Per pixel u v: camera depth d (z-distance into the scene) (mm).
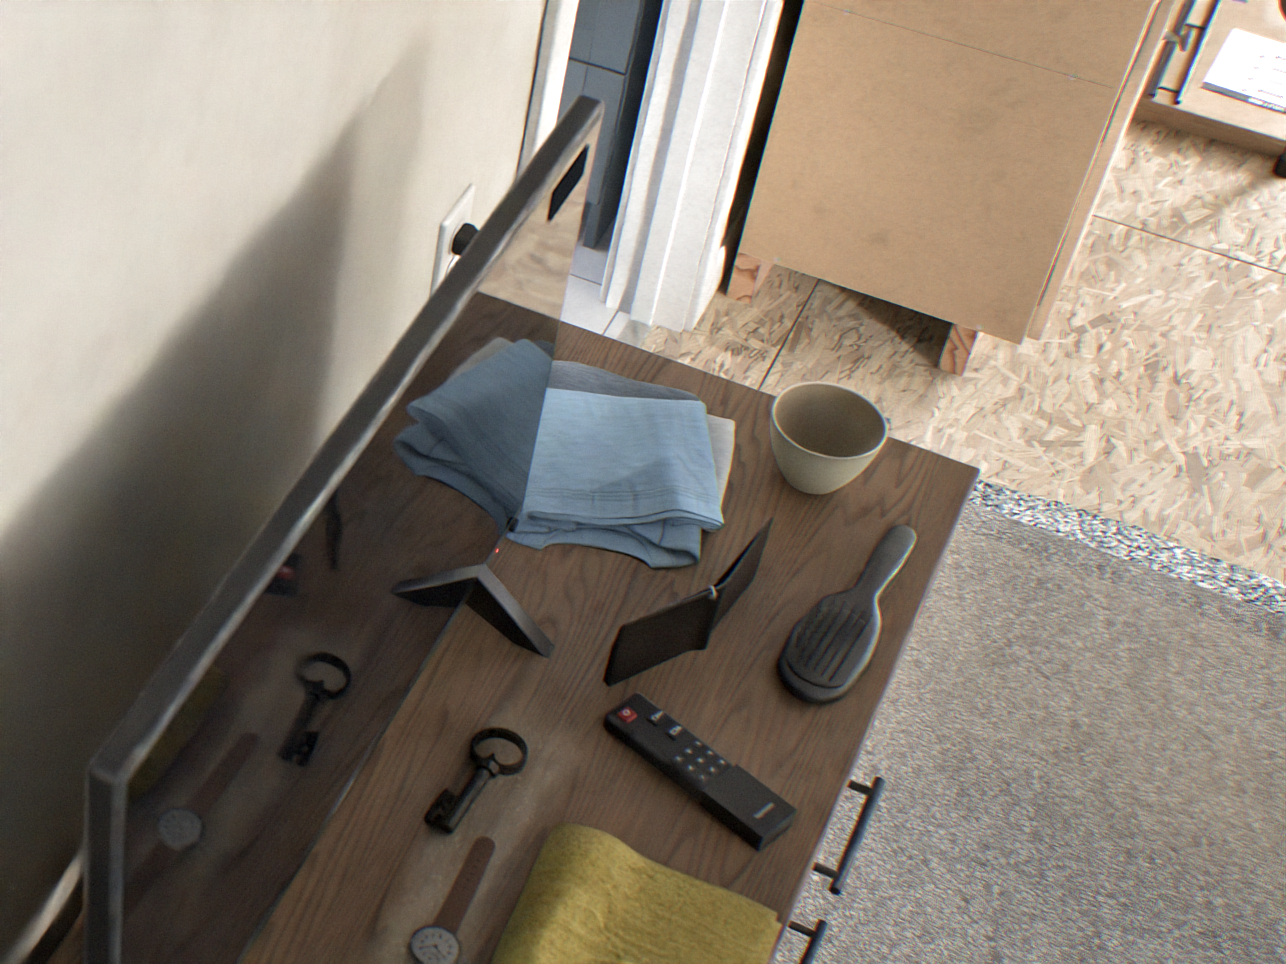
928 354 3438
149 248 1422
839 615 1936
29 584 1448
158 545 1646
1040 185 3150
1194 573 3114
